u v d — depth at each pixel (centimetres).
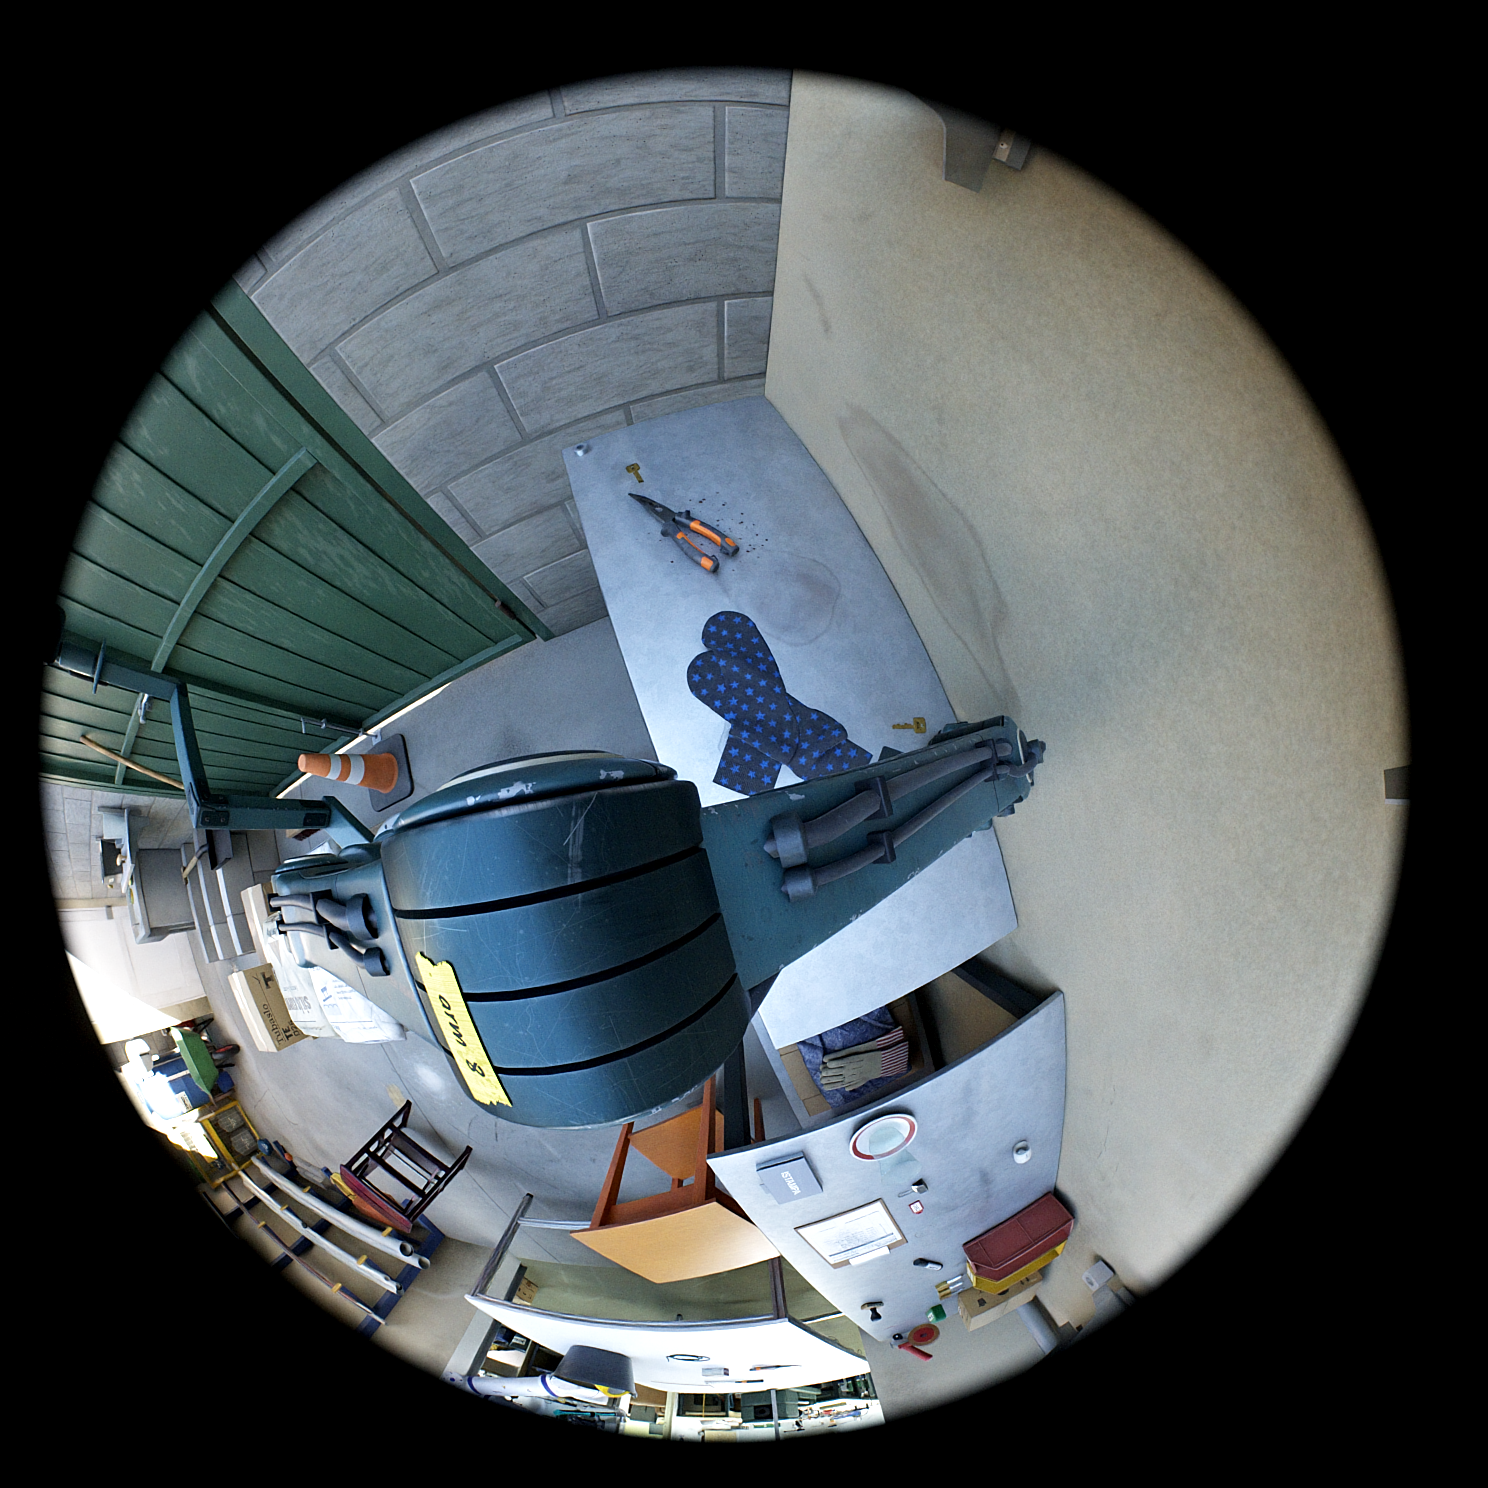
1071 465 20.6
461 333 29.1
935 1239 33.2
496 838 5.2
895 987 51.0
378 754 123.2
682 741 55.4
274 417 18.9
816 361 44.1
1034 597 32.9
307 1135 93.6
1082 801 34.7
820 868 9.2
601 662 134.4
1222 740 15.3
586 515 60.1
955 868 53.2
